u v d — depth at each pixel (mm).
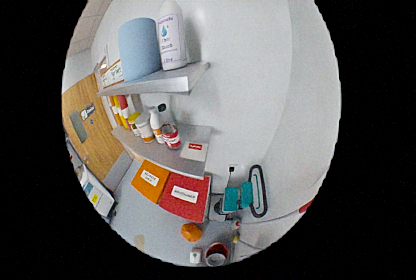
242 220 483
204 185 620
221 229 563
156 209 807
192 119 532
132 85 178
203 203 482
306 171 104
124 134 468
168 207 435
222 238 425
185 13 315
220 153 606
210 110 481
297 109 245
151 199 463
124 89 193
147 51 251
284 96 346
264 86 363
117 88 203
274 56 296
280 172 285
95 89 777
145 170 711
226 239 396
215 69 393
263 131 458
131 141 422
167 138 363
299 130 216
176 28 209
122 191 840
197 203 484
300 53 190
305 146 156
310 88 156
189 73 158
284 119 352
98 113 846
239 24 291
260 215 206
